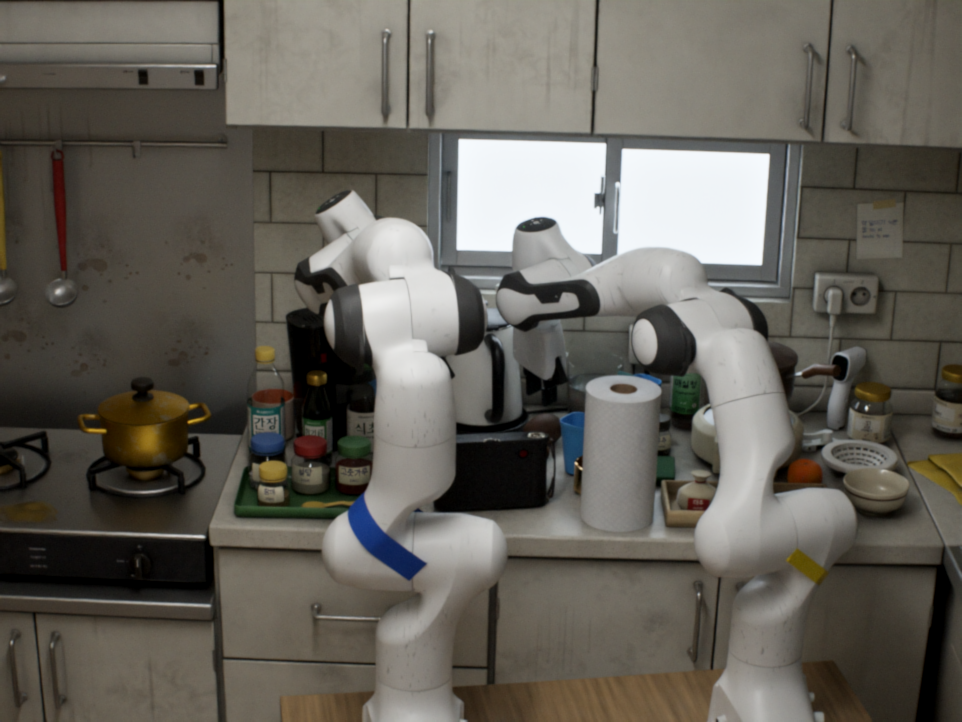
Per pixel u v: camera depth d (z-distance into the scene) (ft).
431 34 9.599
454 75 9.736
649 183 11.218
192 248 11.190
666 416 10.730
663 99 9.759
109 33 9.763
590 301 9.256
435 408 7.709
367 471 10.065
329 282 8.556
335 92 9.780
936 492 10.321
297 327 10.406
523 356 10.504
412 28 9.649
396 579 8.046
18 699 10.064
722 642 9.976
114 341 11.416
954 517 10.002
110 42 9.782
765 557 8.240
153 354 11.442
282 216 11.112
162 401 10.438
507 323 10.772
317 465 10.200
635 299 9.064
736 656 8.585
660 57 9.678
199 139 10.945
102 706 10.204
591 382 9.766
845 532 8.409
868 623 9.922
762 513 8.245
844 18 9.579
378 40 9.675
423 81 9.750
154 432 10.276
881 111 9.754
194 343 11.411
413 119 9.825
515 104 9.786
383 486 7.889
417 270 8.003
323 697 9.038
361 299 7.804
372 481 7.969
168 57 9.807
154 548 9.911
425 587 8.067
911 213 11.025
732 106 9.765
